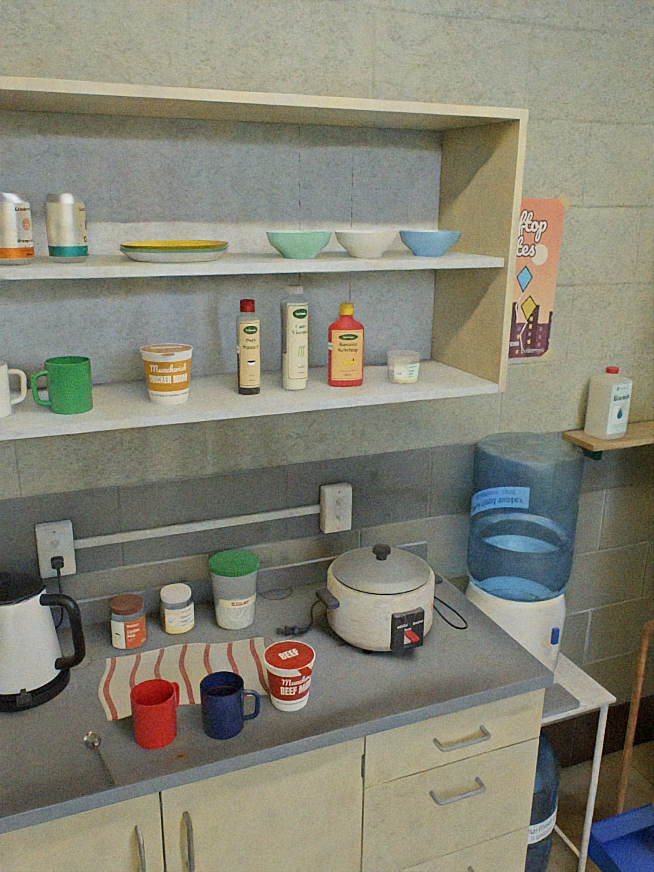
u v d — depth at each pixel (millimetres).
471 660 1598
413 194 1723
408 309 1801
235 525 1808
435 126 1611
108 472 1656
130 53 1442
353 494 1908
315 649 1632
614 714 2538
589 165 1894
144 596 1748
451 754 1541
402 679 1533
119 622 1676
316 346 1739
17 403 1419
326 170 1632
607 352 2086
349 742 1430
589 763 2547
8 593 1407
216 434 1725
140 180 1498
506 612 1888
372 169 1670
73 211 1277
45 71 1399
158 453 1686
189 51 1481
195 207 1552
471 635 1691
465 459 2007
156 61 1463
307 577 1901
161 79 1475
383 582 1572
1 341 1486
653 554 2387
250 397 1479
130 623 1601
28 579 1458
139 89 1189
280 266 1369
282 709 1434
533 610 1878
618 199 1956
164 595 1664
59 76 1409
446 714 1504
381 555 1625
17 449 1570
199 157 1527
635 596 2411
